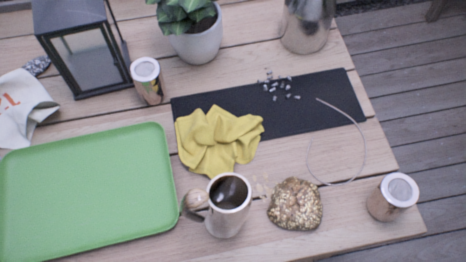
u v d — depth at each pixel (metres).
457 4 2.109
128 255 0.799
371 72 1.914
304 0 0.903
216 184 0.709
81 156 0.901
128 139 0.919
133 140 0.917
